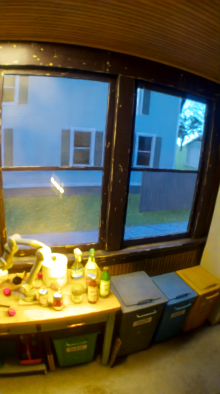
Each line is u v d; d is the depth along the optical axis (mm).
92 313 1297
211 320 2092
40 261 1158
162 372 1542
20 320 1148
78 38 1213
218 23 770
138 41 1201
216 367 1520
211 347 1771
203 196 2102
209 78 1686
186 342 1871
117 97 1509
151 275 2205
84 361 1597
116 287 1711
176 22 874
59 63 1289
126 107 1553
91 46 1307
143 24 961
